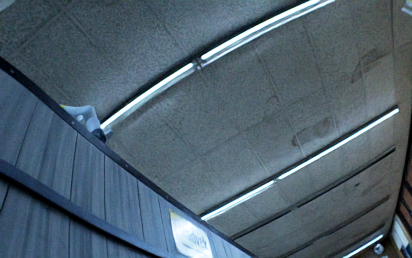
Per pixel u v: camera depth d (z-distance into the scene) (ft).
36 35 6.356
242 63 9.378
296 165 14.416
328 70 10.565
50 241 1.890
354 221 24.154
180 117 10.362
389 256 33.097
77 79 7.851
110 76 8.234
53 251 1.869
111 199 3.035
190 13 7.522
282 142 13.008
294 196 17.020
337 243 27.376
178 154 11.708
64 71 7.467
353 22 9.029
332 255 29.631
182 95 9.685
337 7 8.437
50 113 2.586
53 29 6.417
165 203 4.297
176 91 9.491
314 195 17.404
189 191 13.745
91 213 2.508
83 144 2.982
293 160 14.288
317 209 19.467
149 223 3.560
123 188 3.393
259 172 14.209
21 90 2.260
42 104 2.502
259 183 14.837
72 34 6.733
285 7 8.110
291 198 17.099
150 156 11.324
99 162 3.147
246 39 8.520
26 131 2.151
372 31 9.512
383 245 34.277
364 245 31.955
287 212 17.678
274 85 10.455
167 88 9.091
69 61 7.298
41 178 2.107
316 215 20.187
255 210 16.886
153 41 7.864
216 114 10.760
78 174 2.663
